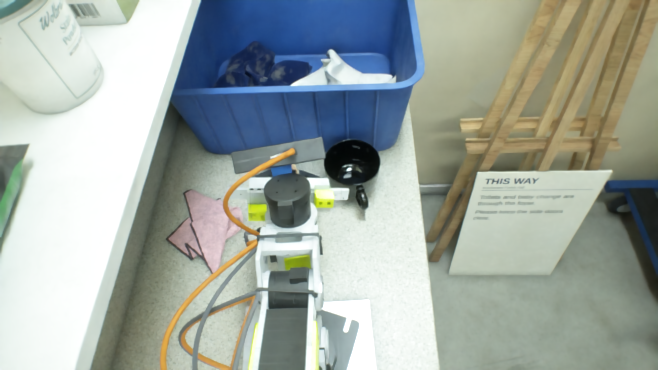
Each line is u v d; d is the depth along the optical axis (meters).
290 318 0.482
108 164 0.401
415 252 0.840
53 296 0.332
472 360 1.540
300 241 0.560
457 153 1.680
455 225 1.558
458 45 1.225
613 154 1.655
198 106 0.834
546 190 1.347
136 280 0.845
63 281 0.338
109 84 0.463
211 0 1.042
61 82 0.417
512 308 1.632
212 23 1.085
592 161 1.286
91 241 0.357
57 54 0.398
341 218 0.892
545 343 1.554
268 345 0.455
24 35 0.365
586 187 1.330
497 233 1.514
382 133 0.911
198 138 0.961
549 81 1.334
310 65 1.147
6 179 0.361
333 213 0.900
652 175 1.774
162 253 0.874
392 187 0.926
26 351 0.309
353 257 0.843
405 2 0.926
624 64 1.042
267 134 0.919
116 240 0.360
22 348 0.310
